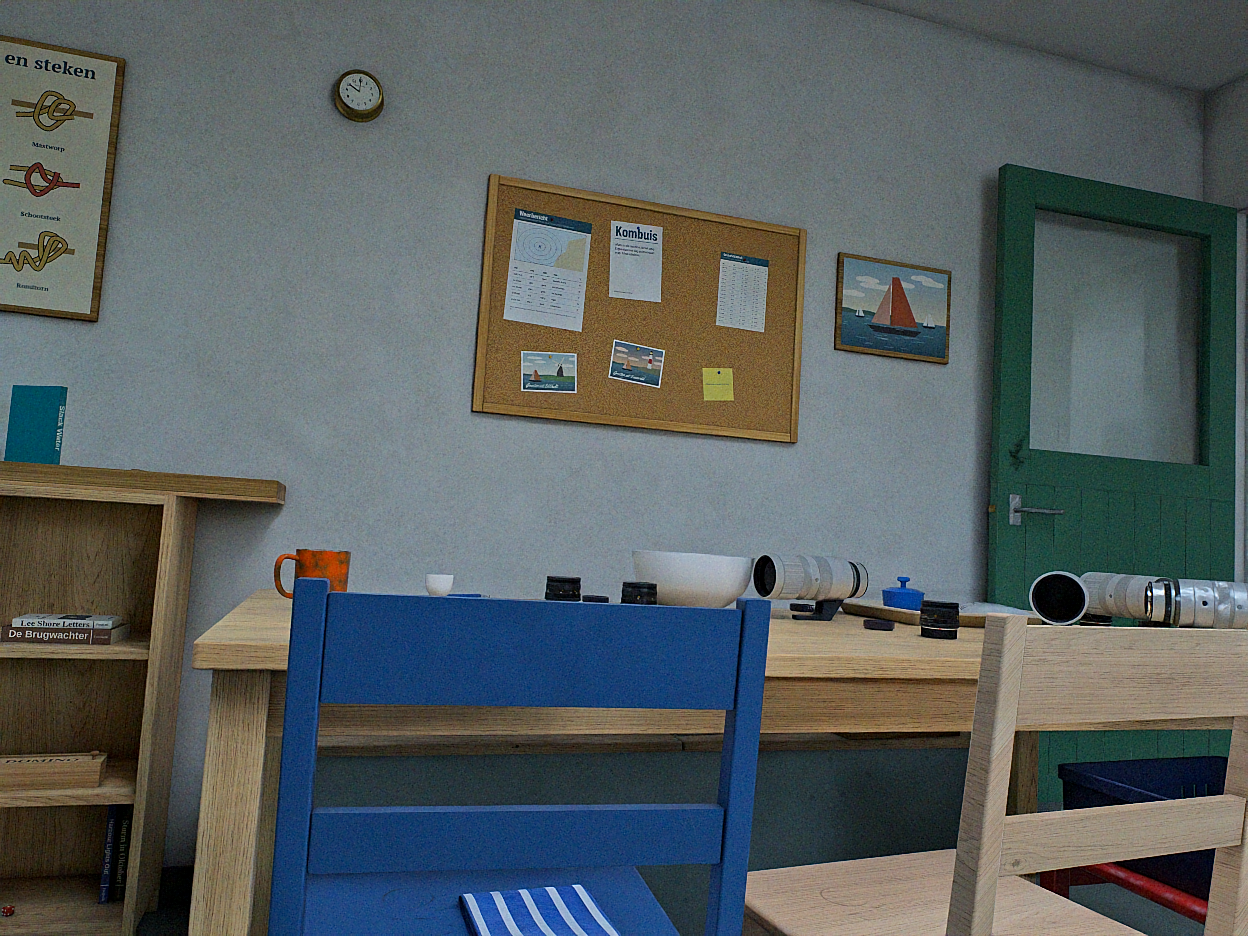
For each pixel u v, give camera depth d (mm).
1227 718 1439
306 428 2173
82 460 2026
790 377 2557
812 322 2607
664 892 1969
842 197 2661
